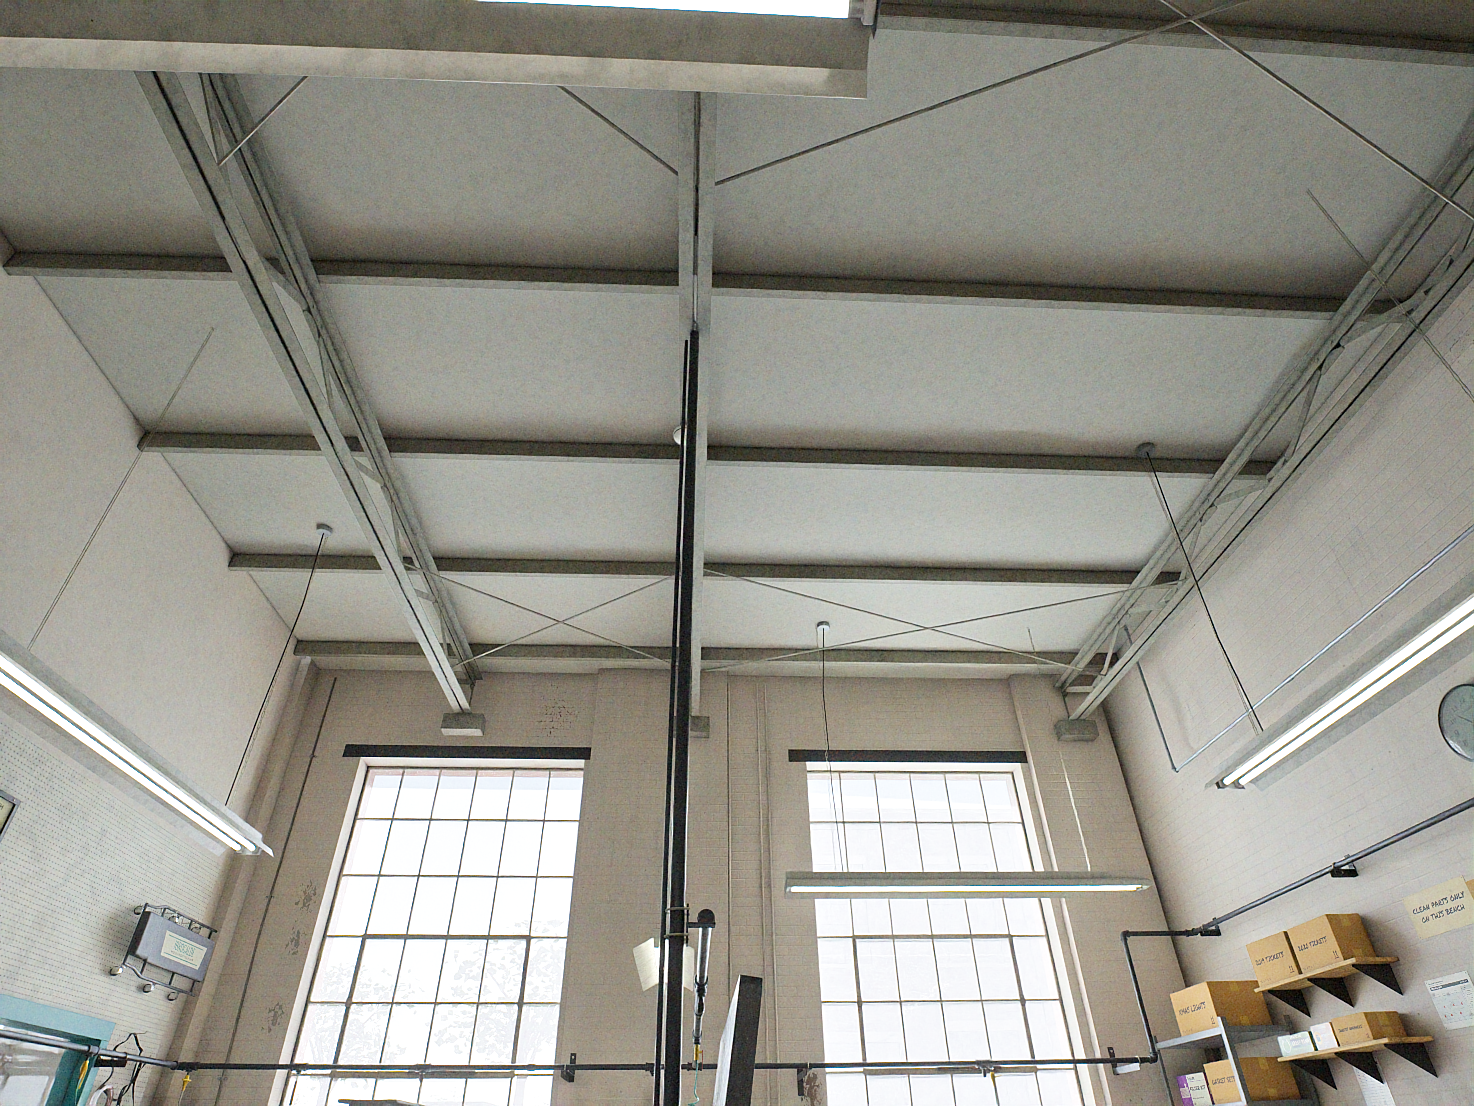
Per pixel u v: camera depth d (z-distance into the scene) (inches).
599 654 270.09
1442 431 157.17
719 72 49.93
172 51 48.40
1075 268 158.94
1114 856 254.14
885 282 159.88
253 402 184.18
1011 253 156.20
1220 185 145.41
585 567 232.39
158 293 160.77
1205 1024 201.01
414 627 224.26
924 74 130.11
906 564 237.19
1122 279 161.02
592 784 259.86
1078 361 177.56
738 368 178.18
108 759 142.12
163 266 152.09
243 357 173.90
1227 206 148.66
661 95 132.30
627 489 209.56
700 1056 216.78
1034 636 270.64
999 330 170.73
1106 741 277.51
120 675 184.32
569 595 248.02
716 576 232.78
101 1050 170.25
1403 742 164.50
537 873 253.39
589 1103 209.23
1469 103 133.84
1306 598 192.45
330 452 169.16
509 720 275.63
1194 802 234.18
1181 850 239.81
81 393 170.66
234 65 48.50
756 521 220.57
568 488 208.98
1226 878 218.97
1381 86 131.72
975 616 260.24
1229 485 210.90
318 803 255.61
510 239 152.65
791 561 235.35
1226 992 199.91
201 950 208.40
